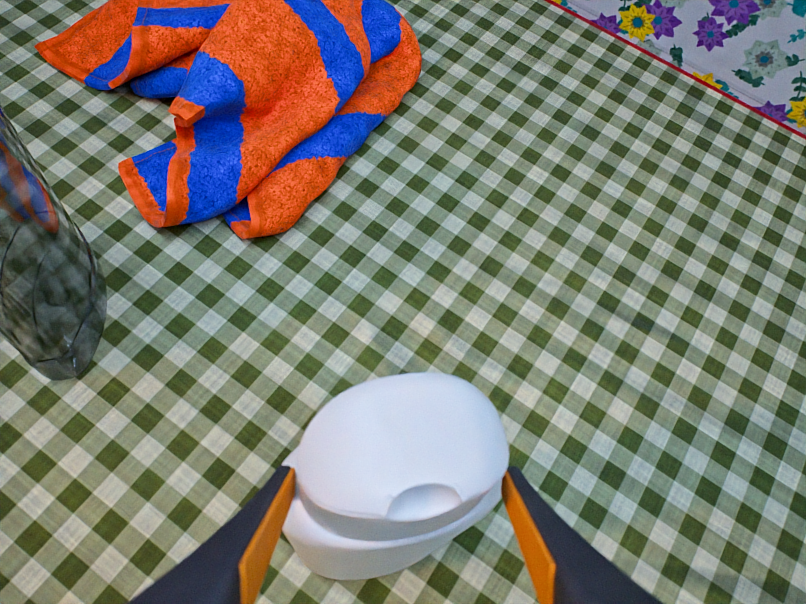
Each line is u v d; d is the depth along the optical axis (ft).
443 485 0.454
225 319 1.094
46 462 0.950
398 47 1.368
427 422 0.471
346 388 1.060
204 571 0.348
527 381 1.105
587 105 1.451
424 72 1.440
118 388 1.016
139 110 1.291
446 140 1.349
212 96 1.043
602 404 1.101
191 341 1.068
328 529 0.529
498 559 0.959
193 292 1.111
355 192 1.256
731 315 1.221
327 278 1.156
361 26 1.284
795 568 1.005
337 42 1.204
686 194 1.356
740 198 1.369
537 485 1.020
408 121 1.362
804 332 1.222
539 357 1.130
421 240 1.220
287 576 0.915
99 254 1.125
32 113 1.256
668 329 1.189
